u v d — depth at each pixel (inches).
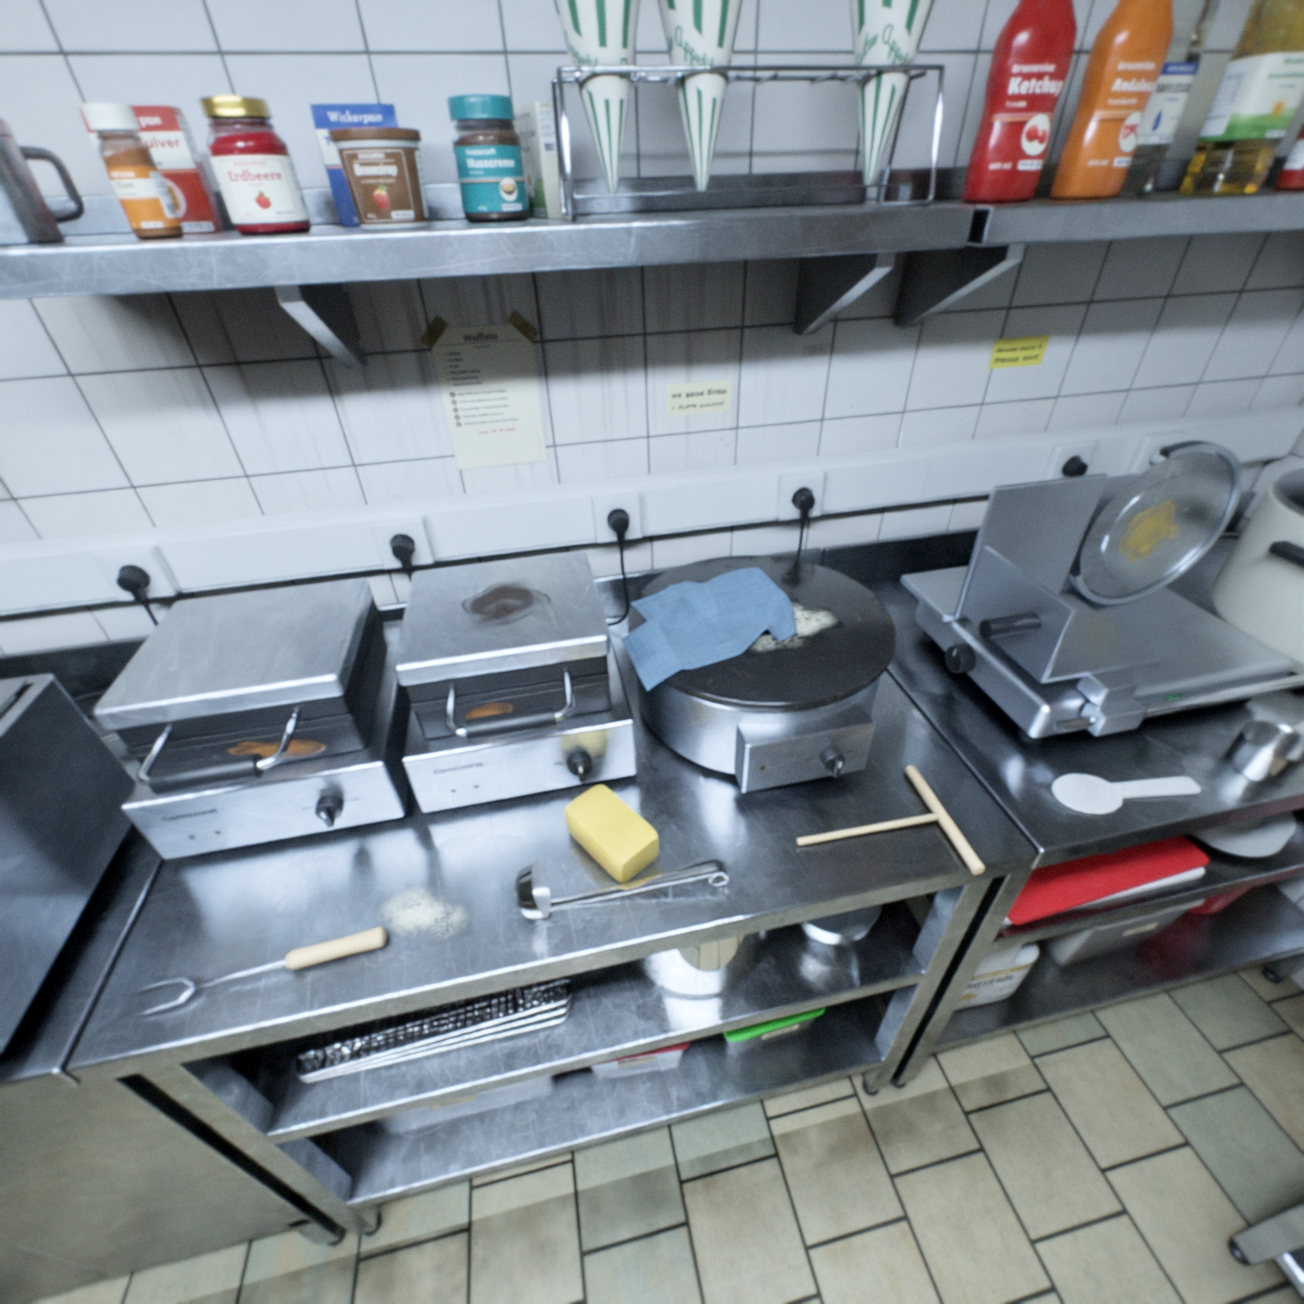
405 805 33.36
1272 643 40.23
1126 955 54.08
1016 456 47.37
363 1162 43.99
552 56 30.43
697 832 32.54
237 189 23.73
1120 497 37.33
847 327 40.87
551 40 30.09
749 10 30.96
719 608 36.45
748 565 42.31
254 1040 25.99
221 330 33.93
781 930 42.46
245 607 33.39
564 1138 44.78
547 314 36.78
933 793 34.16
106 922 29.40
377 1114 35.20
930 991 41.77
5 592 37.75
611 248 26.19
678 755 36.98
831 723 32.31
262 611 33.02
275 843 32.74
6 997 24.66
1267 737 35.38
